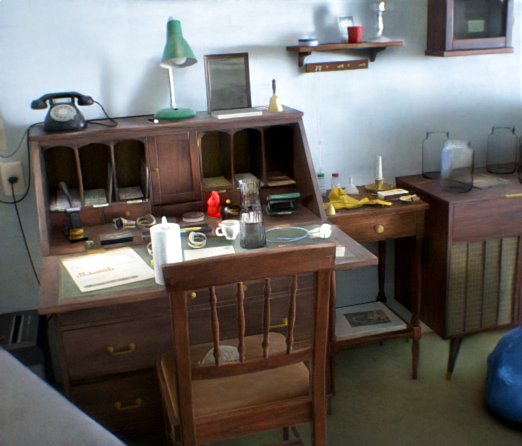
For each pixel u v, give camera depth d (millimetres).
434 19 2610
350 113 2689
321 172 2725
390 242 2901
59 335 2113
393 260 2930
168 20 2223
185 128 2272
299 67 2581
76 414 1269
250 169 2621
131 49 2399
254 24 2491
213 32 2459
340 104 2667
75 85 2381
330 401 2461
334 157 2722
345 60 2613
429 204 2552
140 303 2156
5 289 2513
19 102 2347
